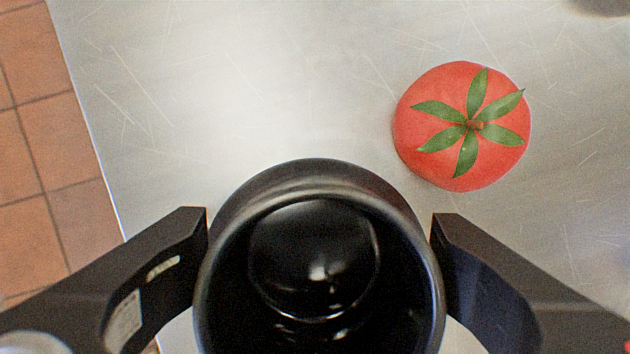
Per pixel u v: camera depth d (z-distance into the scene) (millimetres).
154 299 130
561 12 227
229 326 160
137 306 121
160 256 130
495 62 227
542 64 228
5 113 1026
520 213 231
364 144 227
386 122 227
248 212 135
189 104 223
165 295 135
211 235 176
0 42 1018
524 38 227
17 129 1028
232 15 221
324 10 223
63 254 1046
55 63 1024
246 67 223
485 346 132
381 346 170
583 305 112
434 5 225
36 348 77
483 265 130
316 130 225
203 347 136
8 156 1030
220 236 135
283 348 191
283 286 219
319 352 193
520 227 232
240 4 221
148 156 223
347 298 220
